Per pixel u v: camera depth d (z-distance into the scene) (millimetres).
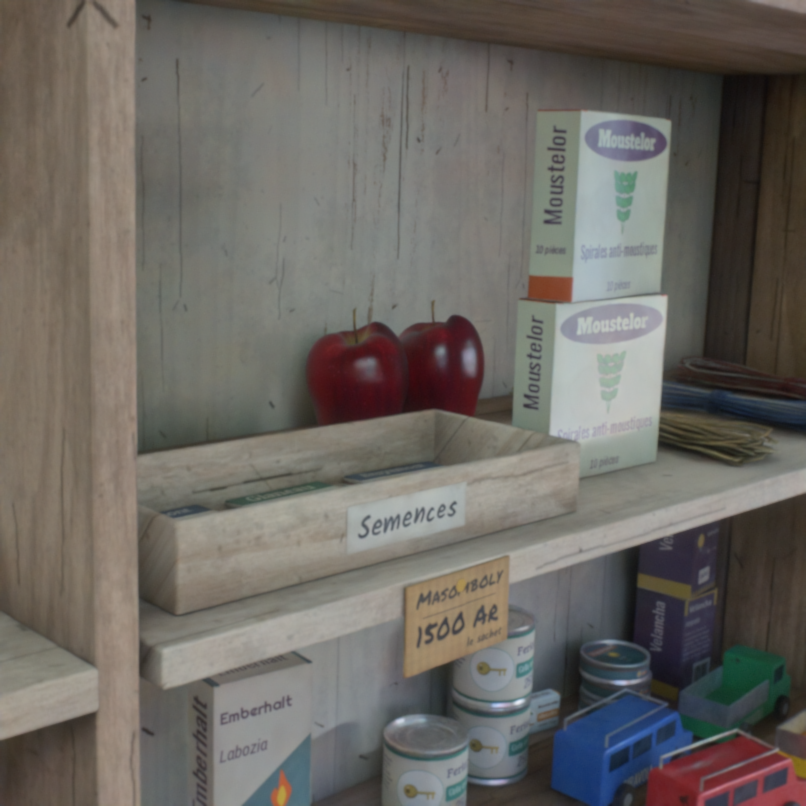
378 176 1032
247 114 932
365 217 1029
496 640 699
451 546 707
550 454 759
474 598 680
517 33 1012
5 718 495
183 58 887
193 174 908
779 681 1280
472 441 840
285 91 953
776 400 1102
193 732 912
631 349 886
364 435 820
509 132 1134
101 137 490
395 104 1033
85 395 509
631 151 853
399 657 1140
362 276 1037
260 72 935
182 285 916
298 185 976
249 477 759
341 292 1024
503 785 1132
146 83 869
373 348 912
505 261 1157
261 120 942
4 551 579
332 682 1086
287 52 949
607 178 833
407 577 651
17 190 534
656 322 902
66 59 493
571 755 1084
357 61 998
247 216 947
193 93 897
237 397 967
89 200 492
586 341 850
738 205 1362
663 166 892
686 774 1024
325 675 1078
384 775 1063
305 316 1001
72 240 504
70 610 538
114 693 535
